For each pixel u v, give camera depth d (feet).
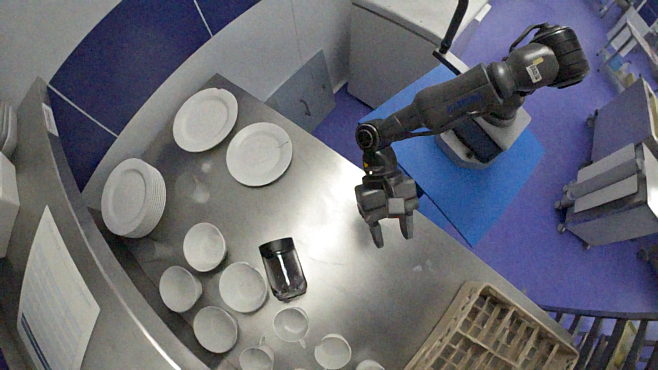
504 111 1.734
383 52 3.939
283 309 1.797
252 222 2.164
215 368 1.636
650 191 2.334
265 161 2.275
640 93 3.151
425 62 3.549
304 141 2.349
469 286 1.881
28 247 0.477
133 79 1.822
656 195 2.316
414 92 2.617
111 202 1.956
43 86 0.749
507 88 0.793
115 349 0.426
